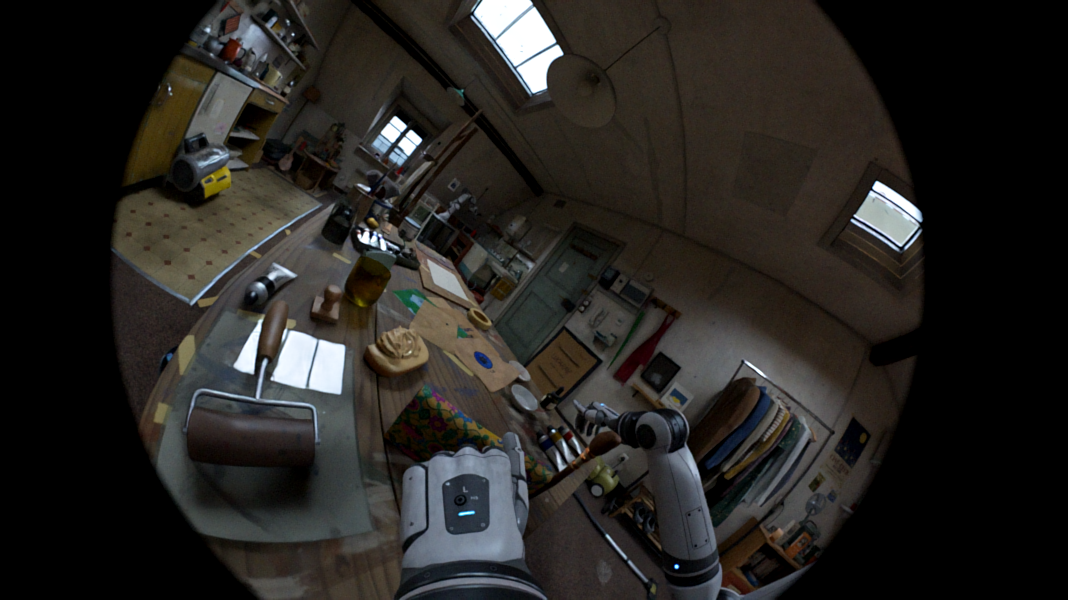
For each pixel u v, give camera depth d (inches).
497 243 153.33
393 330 11.53
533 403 18.47
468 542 2.15
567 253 111.42
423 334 17.22
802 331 33.31
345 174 110.44
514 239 138.15
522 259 130.78
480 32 53.08
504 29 49.69
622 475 51.46
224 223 24.76
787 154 20.14
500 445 7.27
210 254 18.55
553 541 25.02
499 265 130.71
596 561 22.31
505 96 73.98
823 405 20.25
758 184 31.32
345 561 2.09
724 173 38.12
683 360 57.84
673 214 69.13
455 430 7.00
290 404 4.40
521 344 104.07
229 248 23.84
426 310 21.23
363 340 11.38
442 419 6.99
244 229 30.41
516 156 124.99
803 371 29.24
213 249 19.62
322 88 69.24
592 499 41.62
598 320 83.93
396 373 10.48
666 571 3.48
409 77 77.21
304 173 70.22
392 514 4.51
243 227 30.35
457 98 74.84
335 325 10.35
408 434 7.12
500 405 16.02
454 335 20.96
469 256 136.67
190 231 14.73
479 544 2.13
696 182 48.55
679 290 68.24
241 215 31.30
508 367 21.79
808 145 14.84
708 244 64.68
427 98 89.33
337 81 68.86
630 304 78.40
